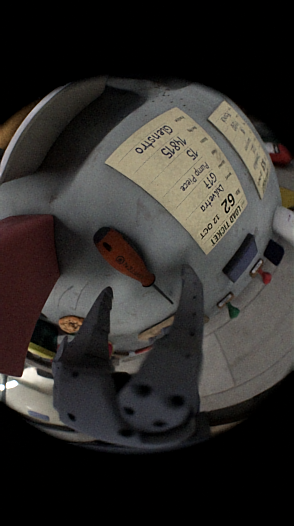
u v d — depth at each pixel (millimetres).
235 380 84
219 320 257
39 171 52
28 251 54
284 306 75
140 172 68
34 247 60
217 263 137
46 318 177
